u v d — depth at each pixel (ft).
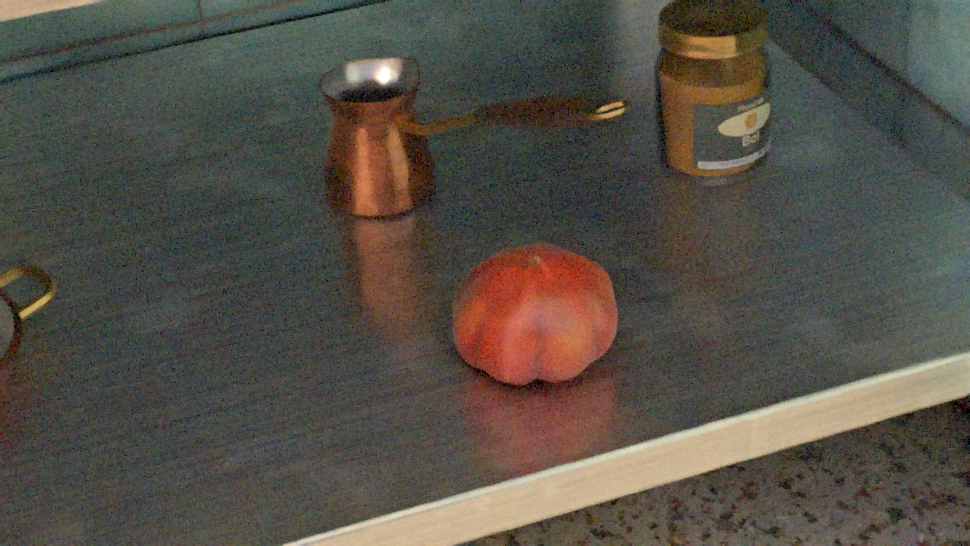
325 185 4.066
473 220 3.996
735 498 4.258
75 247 3.995
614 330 3.495
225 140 4.344
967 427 4.421
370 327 3.690
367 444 3.386
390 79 4.078
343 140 3.985
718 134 3.980
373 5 4.897
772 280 3.747
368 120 3.939
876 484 4.271
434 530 3.264
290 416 3.467
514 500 3.295
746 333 3.603
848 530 4.148
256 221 4.041
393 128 3.967
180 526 3.229
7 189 4.214
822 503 4.227
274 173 4.207
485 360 3.455
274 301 3.784
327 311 3.744
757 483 4.297
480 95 4.457
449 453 3.352
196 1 4.849
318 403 3.495
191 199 4.133
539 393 3.483
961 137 4.216
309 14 4.973
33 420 3.501
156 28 4.846
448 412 3.451
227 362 3.619
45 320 3.773
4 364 3.510
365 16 4.845
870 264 3.775
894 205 3.953
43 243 4.015
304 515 3.235
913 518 4.169
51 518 3.265
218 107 4.480
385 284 3.812
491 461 3.327
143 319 3.756
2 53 4.732
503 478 3.287
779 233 3.888
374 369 3.574
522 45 4.660
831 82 4.712
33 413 3.519
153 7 4.814
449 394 3.496
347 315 3.728
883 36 4.427
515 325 3.402
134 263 3.930
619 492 3.371
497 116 3.710
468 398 3.483
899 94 4.421
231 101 4.501
